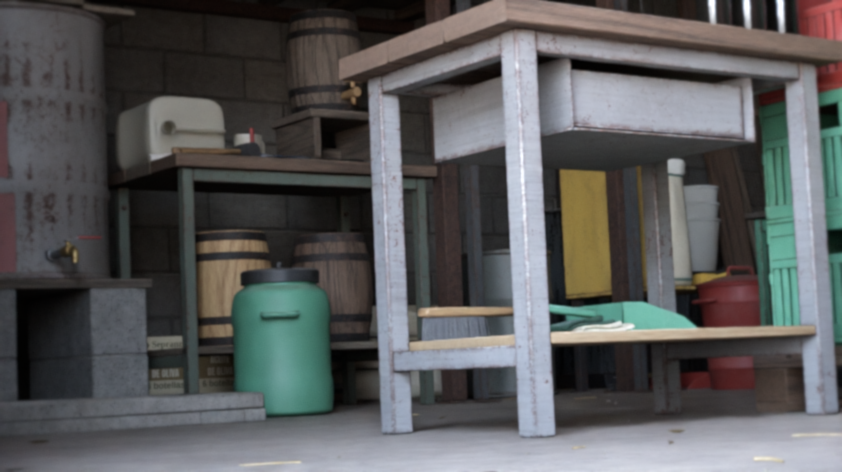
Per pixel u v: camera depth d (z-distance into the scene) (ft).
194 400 13.771
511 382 19.449
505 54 8.977
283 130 18.618
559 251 23.670
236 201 22.028
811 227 10.223
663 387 11.413
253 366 15.043
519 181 8.843
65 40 15.439
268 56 22.577
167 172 16.448
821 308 10.191
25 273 14.966
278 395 14.930
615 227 19.442
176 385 20.342
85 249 15.411
